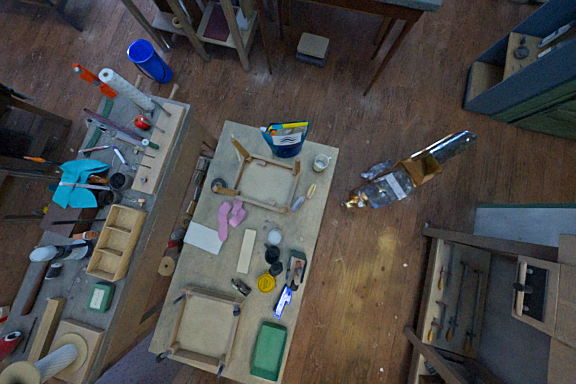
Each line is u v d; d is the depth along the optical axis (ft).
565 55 3.295
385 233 4.789
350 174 5.015
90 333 1.876
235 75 5.488
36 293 1.971
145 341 3.974
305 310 4.588
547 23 3.913
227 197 2.951
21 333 1.947
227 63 5.547
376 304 4.569
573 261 2.074
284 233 2.856
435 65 5.383
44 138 4.960
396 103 5.255
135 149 2.191
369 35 5.564
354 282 4.648
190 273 2.809
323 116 5.254
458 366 3.806
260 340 2.659
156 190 2.116
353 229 4.820
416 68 5.384
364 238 4.784
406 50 5.469
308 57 5.341
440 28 5.539
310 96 5.343
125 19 5.835
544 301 2.100
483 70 4.999
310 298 4.622
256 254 2.824
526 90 4.126
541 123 4.709
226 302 2.582
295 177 2.781
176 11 4.135
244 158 2.836
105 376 3.146
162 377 3.363
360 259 4.718
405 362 4.386
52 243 2.065
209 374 4.447
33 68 5.674
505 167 4.943
